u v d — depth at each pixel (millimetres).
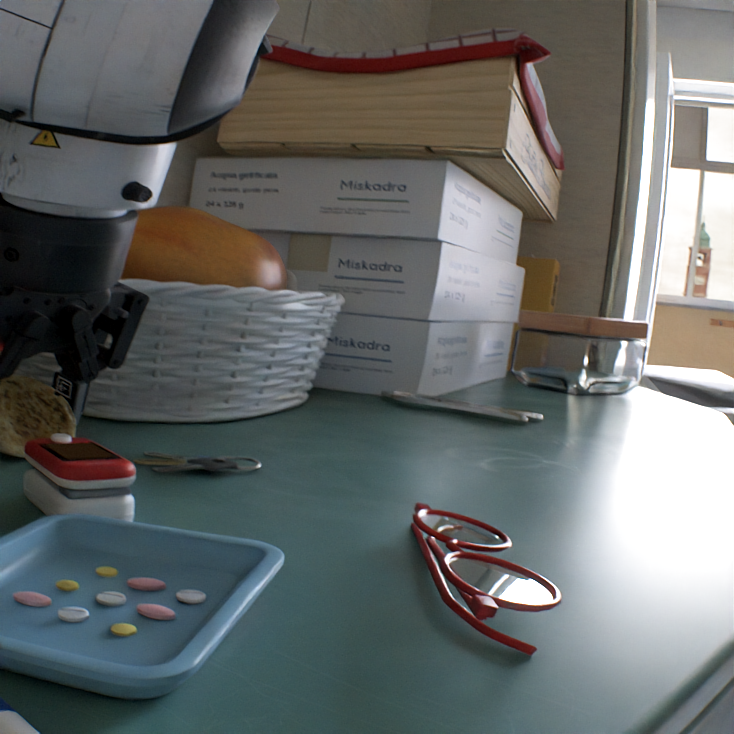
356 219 801
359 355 829
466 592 231
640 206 1713
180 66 221
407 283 806
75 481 294
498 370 1125
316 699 184
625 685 199
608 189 1368
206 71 229
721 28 3279
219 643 192
